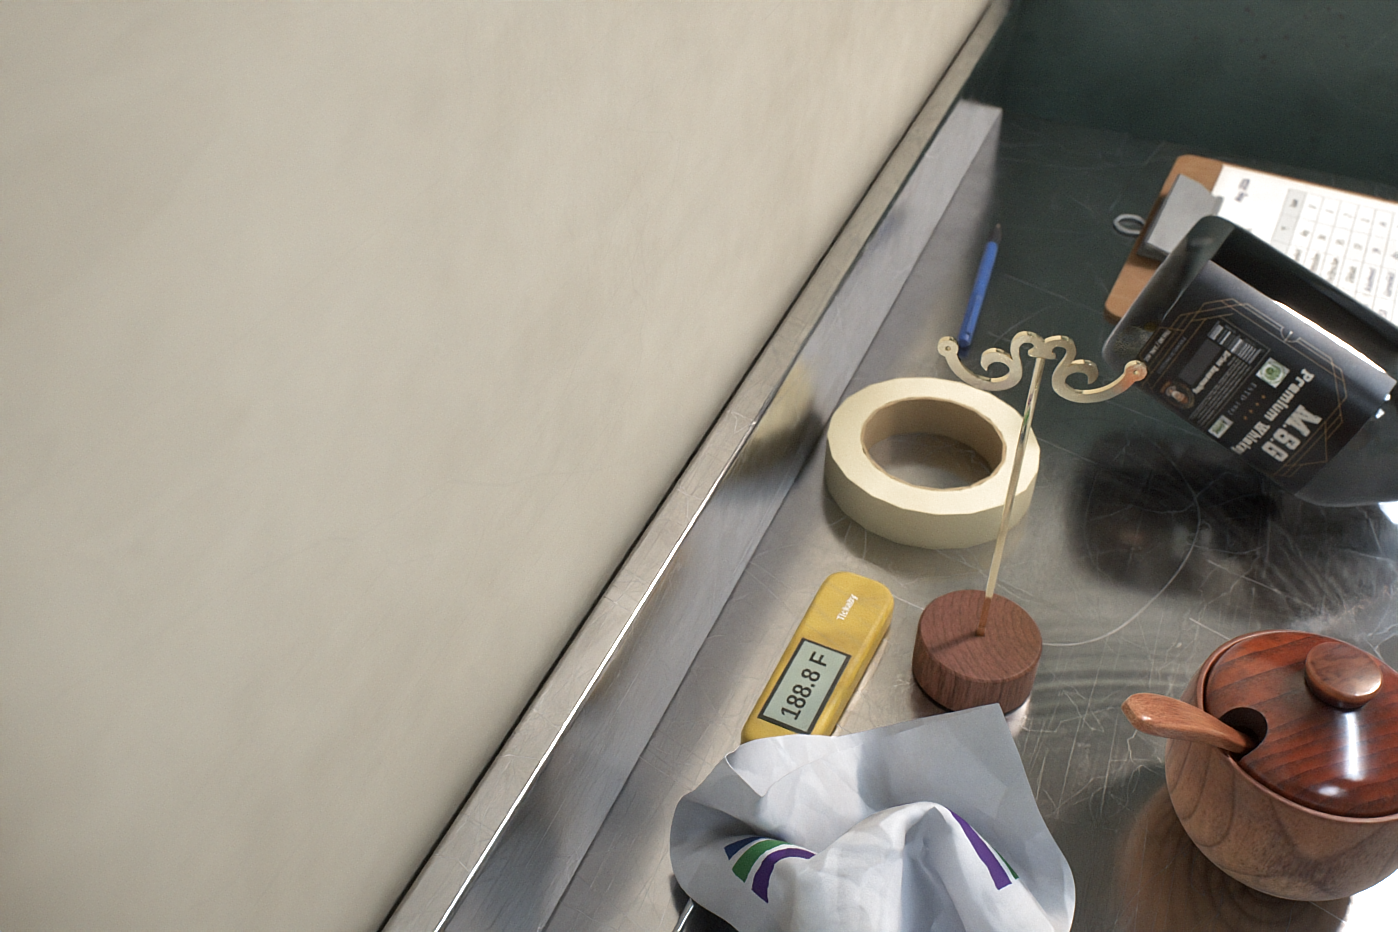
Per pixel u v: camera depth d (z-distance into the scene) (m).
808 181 0.662
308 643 0.341
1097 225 0.914
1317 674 0.485
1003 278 0.862
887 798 0.549
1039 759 0.577
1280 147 1.063
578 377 0.458
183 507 0.280
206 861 0.324
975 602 0.613
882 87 0.753
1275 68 1.029
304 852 0.367
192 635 0.295
